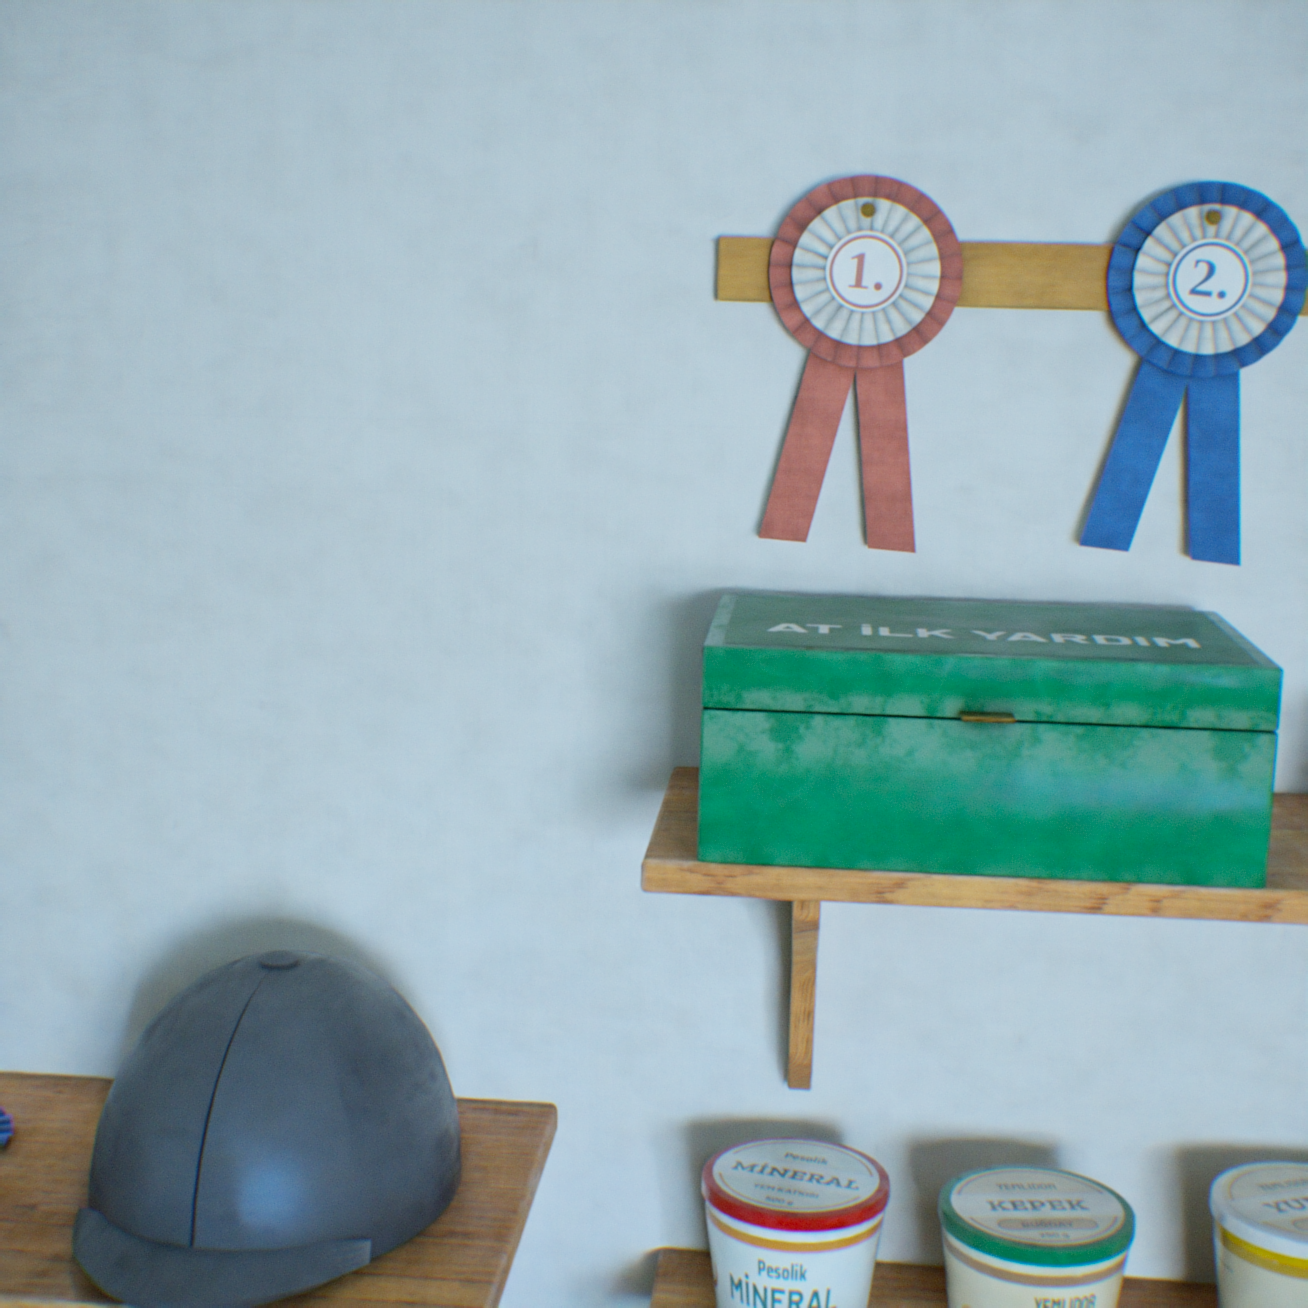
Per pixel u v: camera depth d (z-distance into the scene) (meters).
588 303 1.256
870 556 1.270
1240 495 1.243
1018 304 1.217
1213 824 1.057
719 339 1.253
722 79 1.225
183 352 1.285
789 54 1.219
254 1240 1.093
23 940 1.367
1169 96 1.203
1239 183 1.209
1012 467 1.252
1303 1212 1.205
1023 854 1.068
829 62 1.218
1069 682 1.050
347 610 1.306
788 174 1.232
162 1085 1.124
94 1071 1.380
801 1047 1.278
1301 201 1.208
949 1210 1.197
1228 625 1.171
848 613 1.178
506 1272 1.138
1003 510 1.257
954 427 1.250
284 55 1.246
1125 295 1.205
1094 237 1.222
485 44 1.234
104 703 1.332
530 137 1.242
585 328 1.259
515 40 1.232
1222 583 1.254
